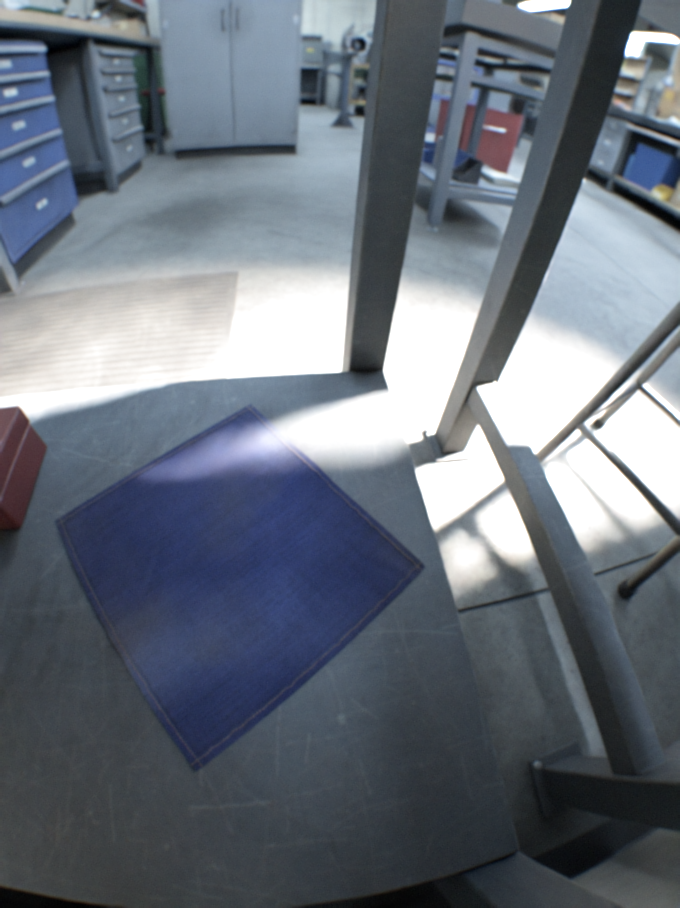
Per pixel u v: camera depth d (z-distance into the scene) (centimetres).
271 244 125.3
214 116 209.9
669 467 71.8
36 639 24.1
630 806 21.4
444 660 27.3
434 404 78.0
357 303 41.9
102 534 31.3
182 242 124.5
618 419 80.6
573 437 75.3
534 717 40.4
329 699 24.8
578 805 27.8
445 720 24.1
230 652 26.3
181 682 24.2
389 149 29.4
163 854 15.8
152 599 28.2
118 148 168.3
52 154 109.4
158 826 17.1
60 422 39.6
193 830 17.4
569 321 109.0
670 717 38.5
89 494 34.0
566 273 136.3
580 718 39.9
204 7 153.9
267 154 241.0
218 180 185.7
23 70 79.0
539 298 116.8
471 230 154.8
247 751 21.7
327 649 27.2
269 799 19.6
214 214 145.5
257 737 22.4
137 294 97.6
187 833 17.1
